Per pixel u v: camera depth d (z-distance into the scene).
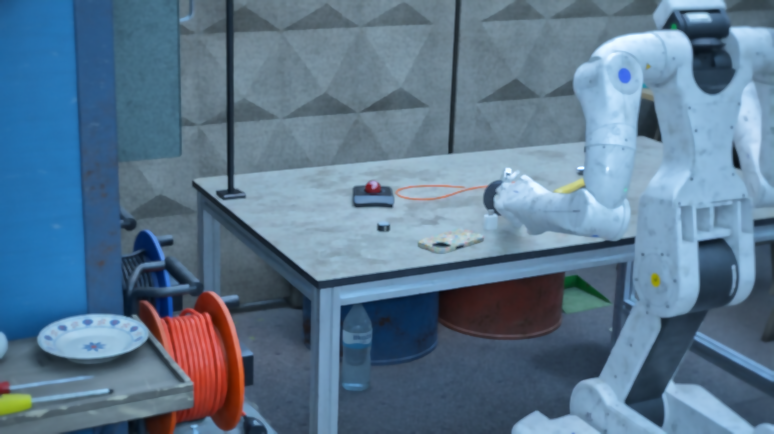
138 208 3.863
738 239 2.391
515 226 2.556
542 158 3.427
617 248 2.751
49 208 1.551
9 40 1.467
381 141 4.228
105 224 1.589
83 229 1.581
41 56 1.491
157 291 1.823
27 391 1.426
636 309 2.519
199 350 1.882
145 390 1.417
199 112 3.887
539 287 4.028
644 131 4.816
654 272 2.400
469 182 3.150
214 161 3.949
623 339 2.571
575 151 3.523
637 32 4.663
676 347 2.535
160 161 3.853
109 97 1.543
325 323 2.443
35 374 1.472
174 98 1.779
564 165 3.358
